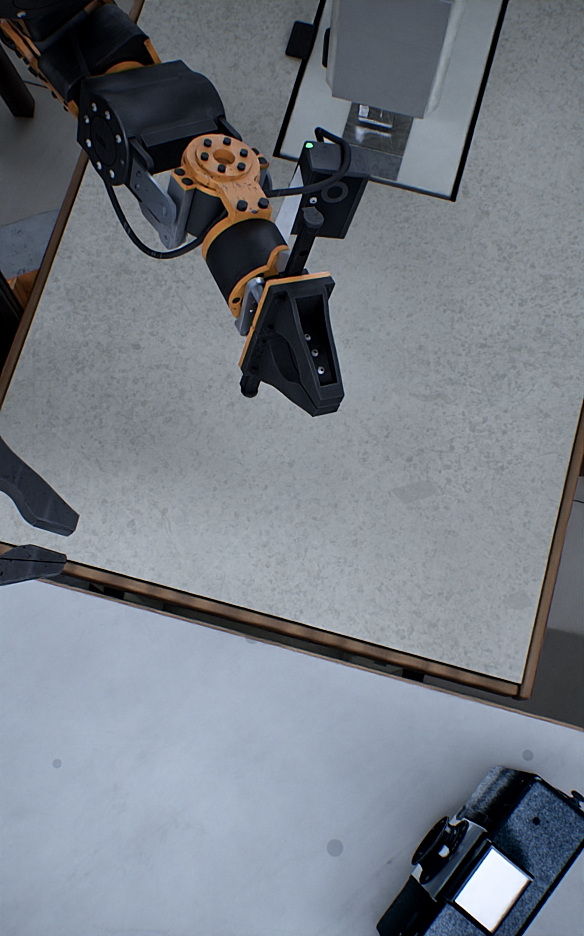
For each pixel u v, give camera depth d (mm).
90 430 982
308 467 976
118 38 777
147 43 790
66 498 966
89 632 937
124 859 893
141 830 898
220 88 1069
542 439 985
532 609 947
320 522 964
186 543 958
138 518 963
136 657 933
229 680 929
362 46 875
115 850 894
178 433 982
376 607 946
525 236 1034
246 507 966
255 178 732
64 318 1008
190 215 744
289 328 671
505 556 958
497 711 925
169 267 1022
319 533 961
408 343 1006
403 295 1018
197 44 1081
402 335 1008
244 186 722
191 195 728
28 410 986
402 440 983
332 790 908
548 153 1056
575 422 989
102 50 778
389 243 1031
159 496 968
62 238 1028
